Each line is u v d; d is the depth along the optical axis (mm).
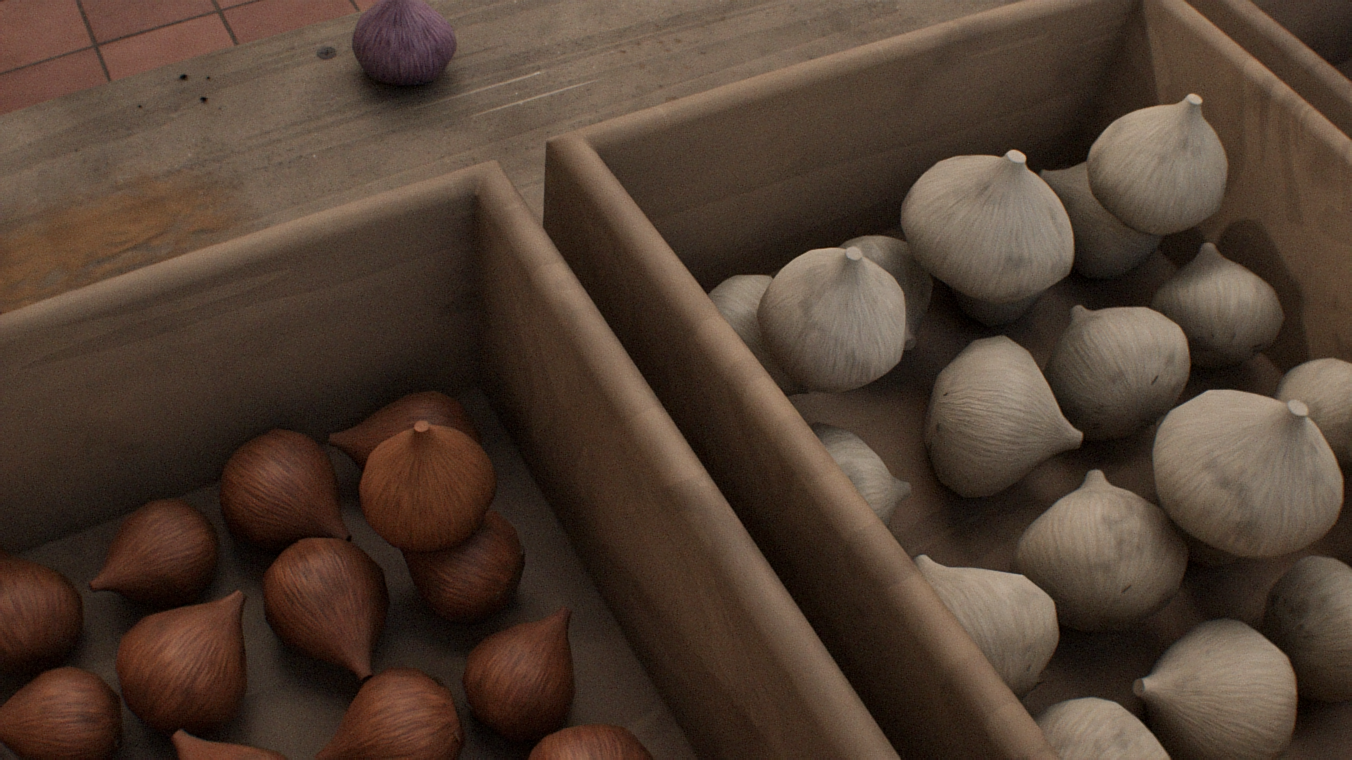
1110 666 399
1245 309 441
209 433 393
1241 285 442
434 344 417
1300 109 439
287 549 367
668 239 444
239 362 376
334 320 384
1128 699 392
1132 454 455
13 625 337
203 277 344
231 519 373
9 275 473
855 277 369
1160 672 359
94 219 496
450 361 428
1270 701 338
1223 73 461
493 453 430
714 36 608
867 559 306
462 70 575
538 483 422
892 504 394
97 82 1798
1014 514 434
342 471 420
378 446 354
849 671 333
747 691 312
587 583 402
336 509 382
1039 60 481
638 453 324
